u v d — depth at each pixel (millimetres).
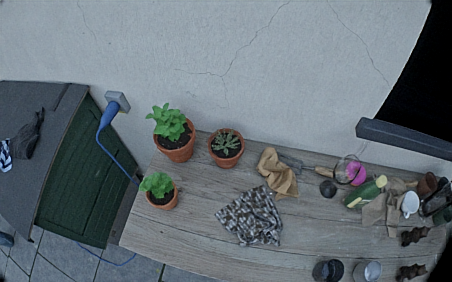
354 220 709
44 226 717
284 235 716
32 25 630
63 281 1278
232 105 793
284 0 431
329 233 698
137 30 607
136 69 758
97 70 808
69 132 850
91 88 925
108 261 1413
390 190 732
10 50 800
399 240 622
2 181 705
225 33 559
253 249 699
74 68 829
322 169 804
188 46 625
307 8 428
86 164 1012
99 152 1109
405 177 768
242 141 810
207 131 975
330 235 693
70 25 622
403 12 322
